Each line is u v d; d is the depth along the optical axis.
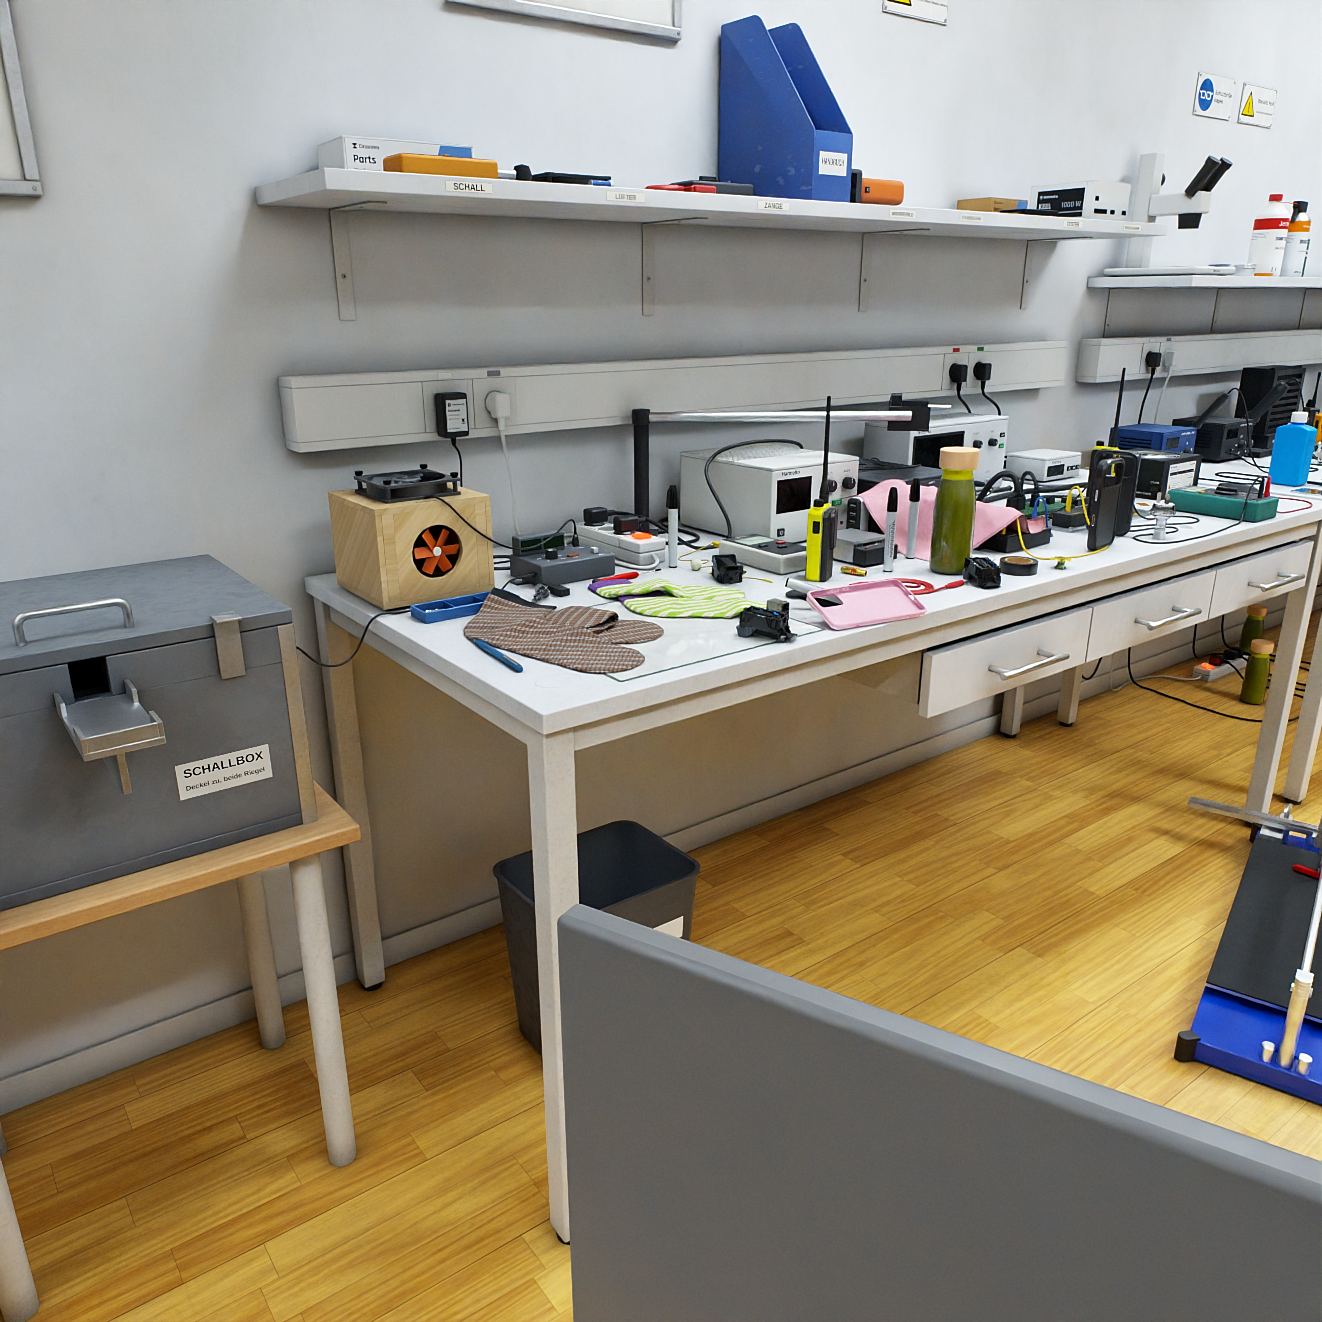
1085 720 3.142
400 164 1.405
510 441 1.868
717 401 2.046
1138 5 2.584
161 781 1.236
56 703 1.136
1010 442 2.741
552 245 1.816
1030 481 2.537
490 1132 1.600
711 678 1.265
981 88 2.337
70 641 1.156
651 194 1.587
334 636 1.701
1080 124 2.572
